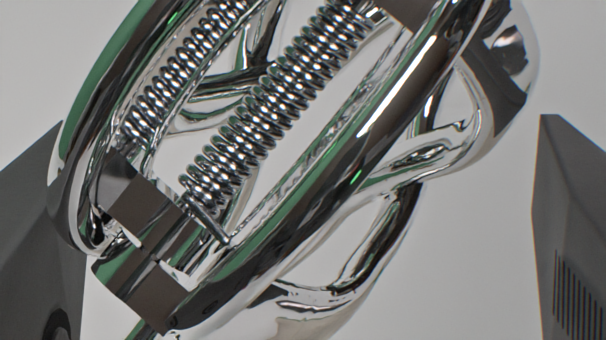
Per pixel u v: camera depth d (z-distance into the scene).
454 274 0.353
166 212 0.103
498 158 0.368
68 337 0.118
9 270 0.104
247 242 0.094
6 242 0.106
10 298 0.105
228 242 0.099
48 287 0.113
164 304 0.104
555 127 0.116
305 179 0.091
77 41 0.400
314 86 0.102
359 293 0.120
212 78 0.130
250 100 0.103
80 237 0.105
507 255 0.354
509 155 0.369
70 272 0.120
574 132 0.115
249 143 0.103
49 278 0.113
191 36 0.096
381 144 0.090
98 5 0.406
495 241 0.357
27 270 0.108
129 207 0.104
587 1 0.391
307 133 0.378
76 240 0.105
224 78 0.131
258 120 0.102
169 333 0.105
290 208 0.091
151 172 0.105
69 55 0.398
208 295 0.097
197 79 0.100
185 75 0.099
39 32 0.403
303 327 0.115
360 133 0.090
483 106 0.111
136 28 0.093
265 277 0.094
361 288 0.120
